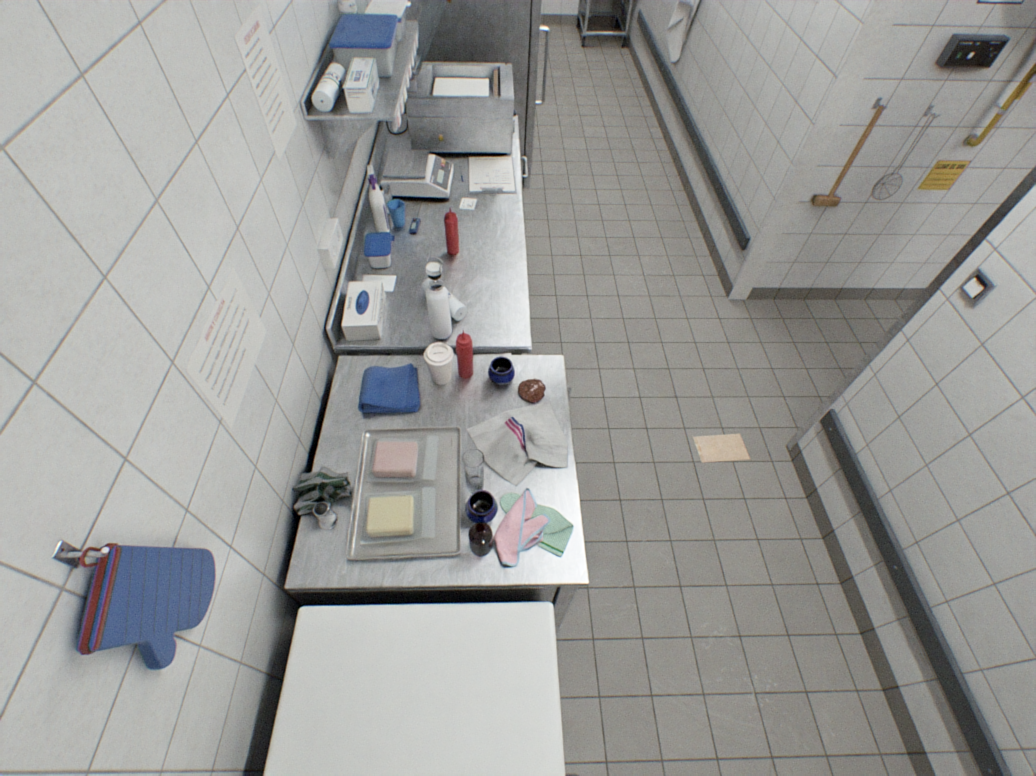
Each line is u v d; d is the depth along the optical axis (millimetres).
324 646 1215
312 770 1074
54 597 678
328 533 1380
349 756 1090
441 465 1509
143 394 851
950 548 1670
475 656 1211
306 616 1254
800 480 2488
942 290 1696
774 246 2931
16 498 624
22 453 632
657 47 4581
